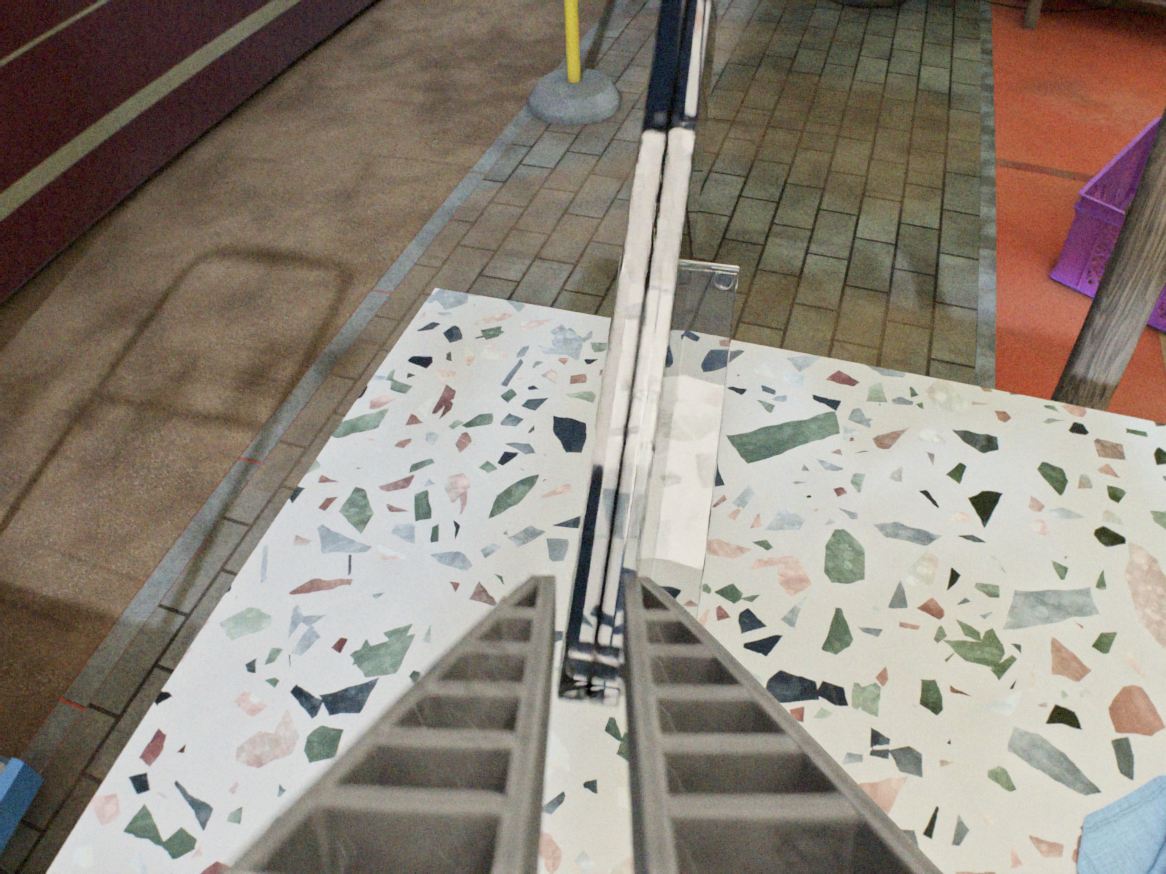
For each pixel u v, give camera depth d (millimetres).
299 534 797
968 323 2124
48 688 1513
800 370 925
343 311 2225
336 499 825
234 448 1911
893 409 883
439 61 3251
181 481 1849
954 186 2555
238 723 671
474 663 129
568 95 2841
